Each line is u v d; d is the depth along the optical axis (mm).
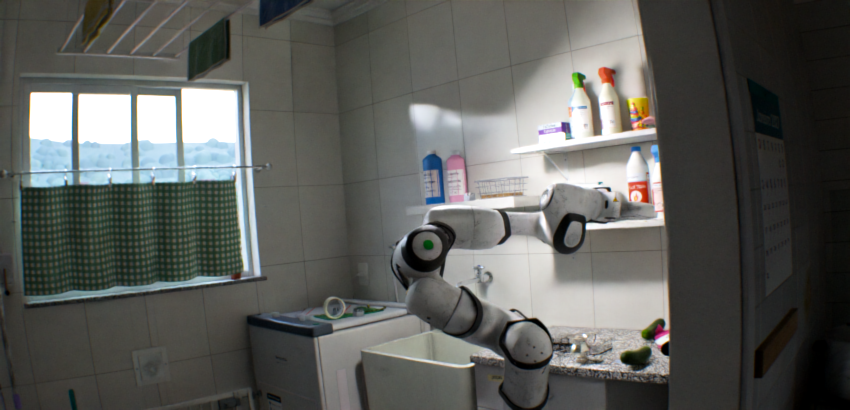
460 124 2706
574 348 1773
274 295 2961
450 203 2529
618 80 2145
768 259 957
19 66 2068
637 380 1591
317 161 3210
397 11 2960
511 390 1375
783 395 1093
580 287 2309
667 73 891
